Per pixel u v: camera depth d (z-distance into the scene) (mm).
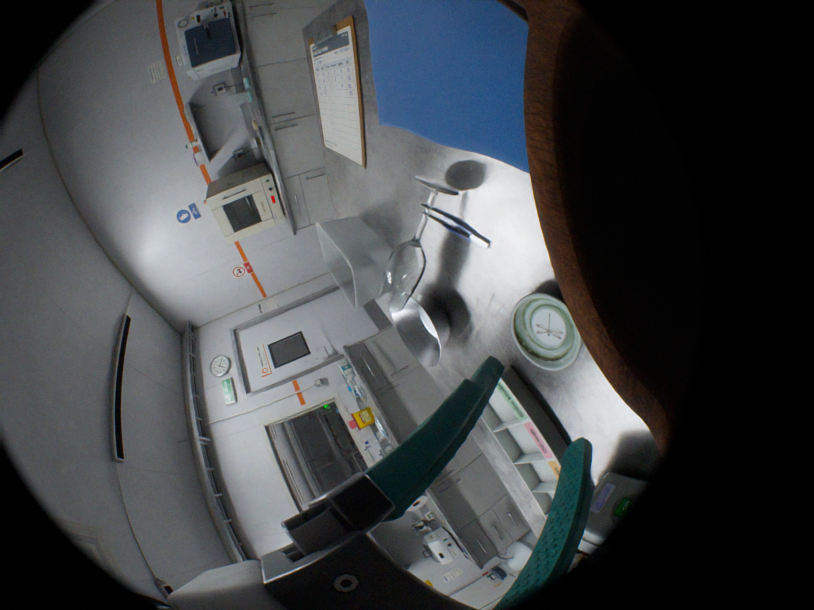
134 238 1799
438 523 1079
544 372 196
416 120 244
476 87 143
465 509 845
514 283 220
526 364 227
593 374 122
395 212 414
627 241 53
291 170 1590
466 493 933
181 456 1565
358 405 2046
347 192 583
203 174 1803
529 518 183
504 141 153
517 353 241
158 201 1729
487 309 279
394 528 1178
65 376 713
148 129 1247
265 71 1007
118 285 1804
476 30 92
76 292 1109
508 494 810
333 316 2972
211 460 1686
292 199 1760
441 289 373
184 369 2537
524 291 208
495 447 323
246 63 942
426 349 441
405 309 477
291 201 1768
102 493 425
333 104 415
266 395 2264
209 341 2820
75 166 960
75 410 668
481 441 373
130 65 711
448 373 444
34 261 612
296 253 2945
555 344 169
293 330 2894
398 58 199
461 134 196
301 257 3024
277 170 1509
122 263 1866
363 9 172
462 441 51
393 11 141
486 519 728
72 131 723
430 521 1123
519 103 115
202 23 567
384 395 1566
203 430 1921
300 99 1239
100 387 1049
